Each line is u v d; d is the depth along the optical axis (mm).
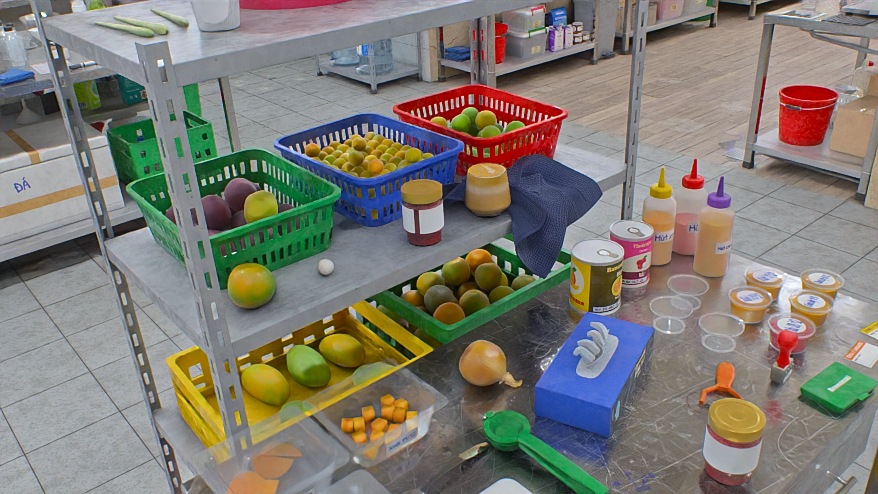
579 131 4749
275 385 1638
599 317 1380
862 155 3797
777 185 3900
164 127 975
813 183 3901
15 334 3022
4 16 5794
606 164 1698
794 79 5479
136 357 1582
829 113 3893
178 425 1635
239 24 1141
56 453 2403
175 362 1607
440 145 1600
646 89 5444
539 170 1601
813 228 3471
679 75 5709
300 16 1189
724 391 1274
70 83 1353
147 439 2439
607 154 4389
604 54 6184
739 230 3490
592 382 1218
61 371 2787
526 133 1627
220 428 1408
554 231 1521
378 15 1165
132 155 3608
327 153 1636
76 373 2772
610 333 1335
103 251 1478
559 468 1095
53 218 3420
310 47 1074
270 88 5949
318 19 1161
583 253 1479
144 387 1618
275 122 5203
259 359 1757
